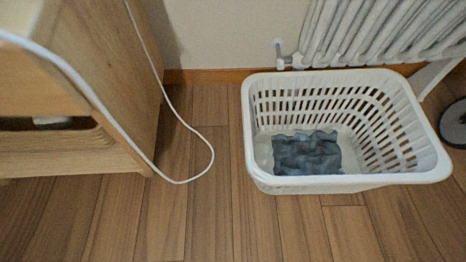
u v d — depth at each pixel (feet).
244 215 2.519
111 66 1.551
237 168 2.762
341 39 2.254
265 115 2.710
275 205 2.570
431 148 1.947
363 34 2.222
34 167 2.211
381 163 2.435
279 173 2.601
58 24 1.108
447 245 2.436
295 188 2.258
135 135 1.893
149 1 2.360
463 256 2.406
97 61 1.389
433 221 2.526
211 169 2.754
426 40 2.351
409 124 2.124
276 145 2.781
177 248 2.374
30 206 2.568
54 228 2.466
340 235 2.442
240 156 2.833
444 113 2.926
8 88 1.107
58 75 1.082
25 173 2.186
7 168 2.209
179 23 2.569
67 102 1.193
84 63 1.265
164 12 2.459
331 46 2.348
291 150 2.666
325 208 2.562
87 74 1.285
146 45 2.252
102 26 1.470
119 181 2.685
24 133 1.920
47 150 2.288
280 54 2.717
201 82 3.325
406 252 2.389
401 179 1.795
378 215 2.537
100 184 2.669
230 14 2.499
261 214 2.525
